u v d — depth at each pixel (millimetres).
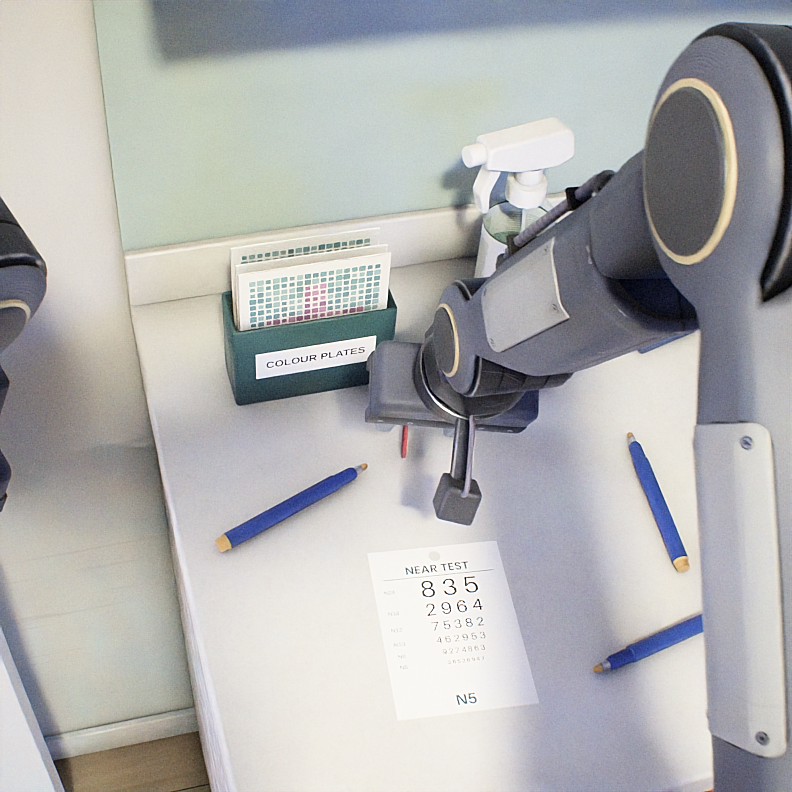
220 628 823
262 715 779
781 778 338
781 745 337
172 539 1220
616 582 871
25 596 1339
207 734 1273
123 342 1092
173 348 1008
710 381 363
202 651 810
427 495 916
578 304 491
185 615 1250
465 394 669
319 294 909
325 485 901
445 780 755
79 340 1074
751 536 343
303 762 757
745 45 340
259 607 837
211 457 929
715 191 340
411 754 766
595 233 452
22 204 945
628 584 870
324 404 975
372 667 810
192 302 1049
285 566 863
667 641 824
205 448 934
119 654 1487
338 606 842
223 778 1057
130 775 1622
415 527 895
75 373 1103
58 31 841
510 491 924
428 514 904
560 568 877
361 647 820
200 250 1014
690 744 782
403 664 811
